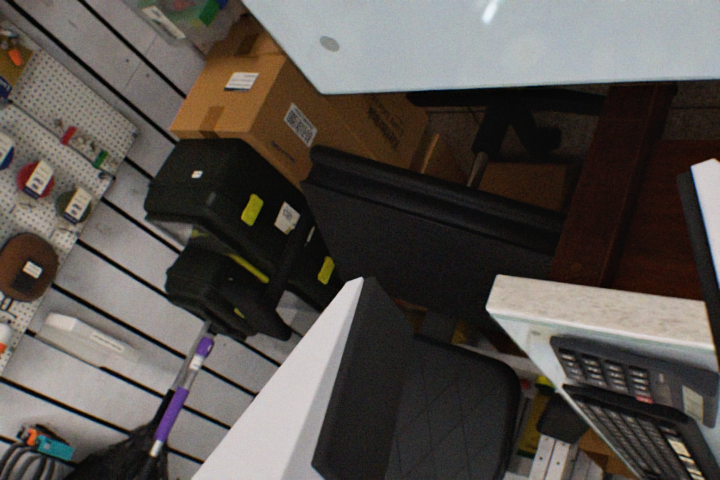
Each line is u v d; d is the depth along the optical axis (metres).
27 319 1.491
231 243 1.444
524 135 1.585
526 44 0.346
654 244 0.772
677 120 1.533
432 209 1.116
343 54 0.410
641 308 0.638
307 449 0.083
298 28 0.404
